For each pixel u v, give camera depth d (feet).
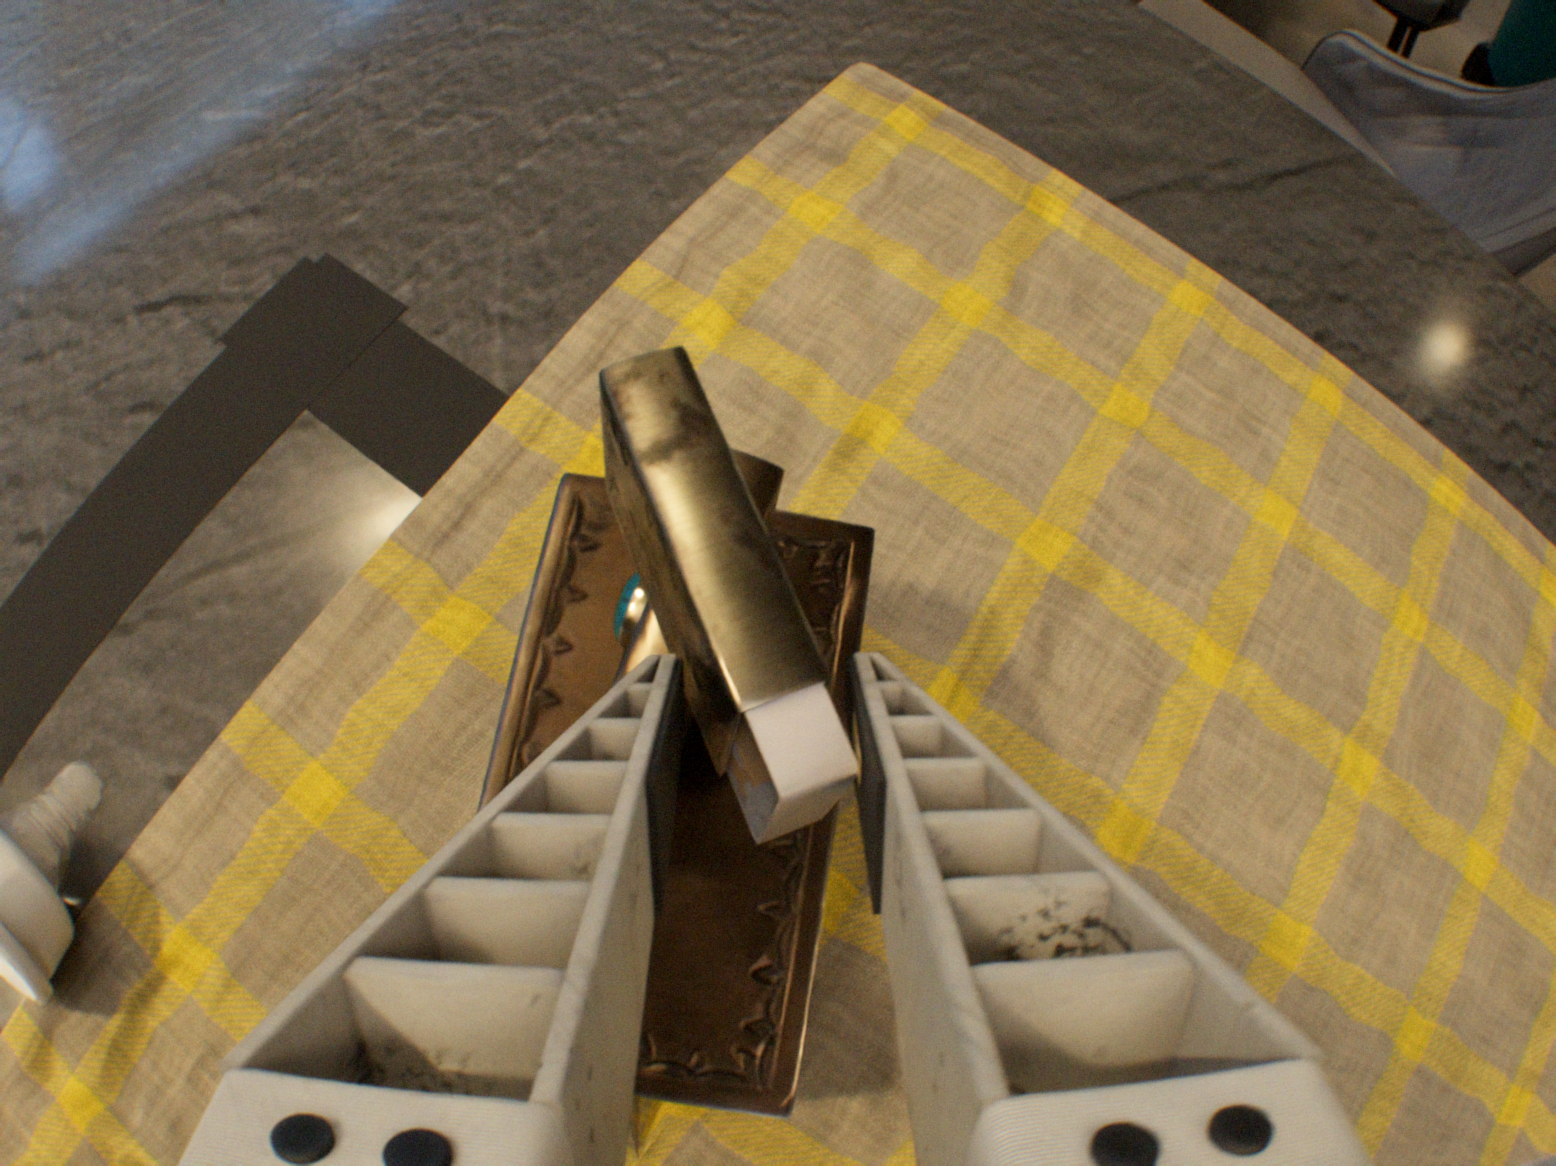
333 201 0.984
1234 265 1.084
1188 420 0.989
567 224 0.997
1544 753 0.904
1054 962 0.256
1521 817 0.875
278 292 0.936
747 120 1.075
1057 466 0.951
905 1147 0.723
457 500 0.873
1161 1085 0.204
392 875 0.756
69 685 0.774
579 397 0.922
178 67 1.051
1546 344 1.136
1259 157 1.166
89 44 1.066
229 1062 0.203
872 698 0.457
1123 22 1.237
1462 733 0.901
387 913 0.276
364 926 0.269
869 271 1.009
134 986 0.692
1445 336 1.100
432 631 0.830
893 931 0.356
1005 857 0.344
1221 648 0.902
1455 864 0.850
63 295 0.914
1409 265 1.138
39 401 0.867
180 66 1.051
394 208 0.986
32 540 0.816
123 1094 0.656
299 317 0.927
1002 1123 0.199
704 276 0.985
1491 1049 0.783
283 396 0.895
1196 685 0.886
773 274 0.995
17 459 0.842
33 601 0.794
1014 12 1.210
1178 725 0.871
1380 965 0.807
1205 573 0.928
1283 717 0.885
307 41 1.076
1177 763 0.858
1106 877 0.299
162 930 0.713
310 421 0.889
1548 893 0.847
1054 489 0.941
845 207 1.038
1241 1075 0.203
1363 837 0.851
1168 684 0.884
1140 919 0.279
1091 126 1.139
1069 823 0.333
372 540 0.855
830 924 0.780
